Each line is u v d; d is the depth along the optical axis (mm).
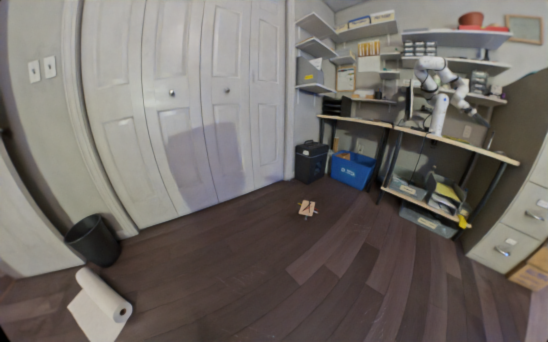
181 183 772
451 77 317
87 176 298
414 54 565
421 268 364
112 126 380
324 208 1003
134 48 313
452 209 464
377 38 860
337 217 894
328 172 1608
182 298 324
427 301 205
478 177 379
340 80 1437
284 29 830
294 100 1136
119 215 460
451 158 641
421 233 576
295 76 1068
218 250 624
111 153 408
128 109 421
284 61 969
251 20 646
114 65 278
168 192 718
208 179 905
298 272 526
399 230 665
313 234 764
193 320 252
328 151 1527
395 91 964
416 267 383
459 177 584
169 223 739
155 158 611
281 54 923
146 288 295
